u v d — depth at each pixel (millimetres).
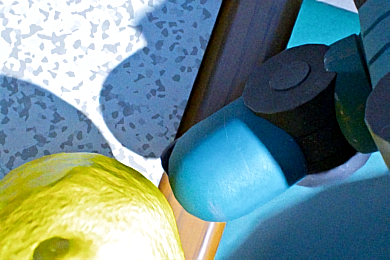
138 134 281
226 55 282
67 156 229
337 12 564
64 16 281
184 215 281
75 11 281
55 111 280
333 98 223
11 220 208
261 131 227
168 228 227
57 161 226
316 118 223
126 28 282
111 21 281
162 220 224
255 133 227
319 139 227
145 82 282
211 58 283
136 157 281
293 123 224
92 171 220
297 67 234
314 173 236
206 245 281
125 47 281
